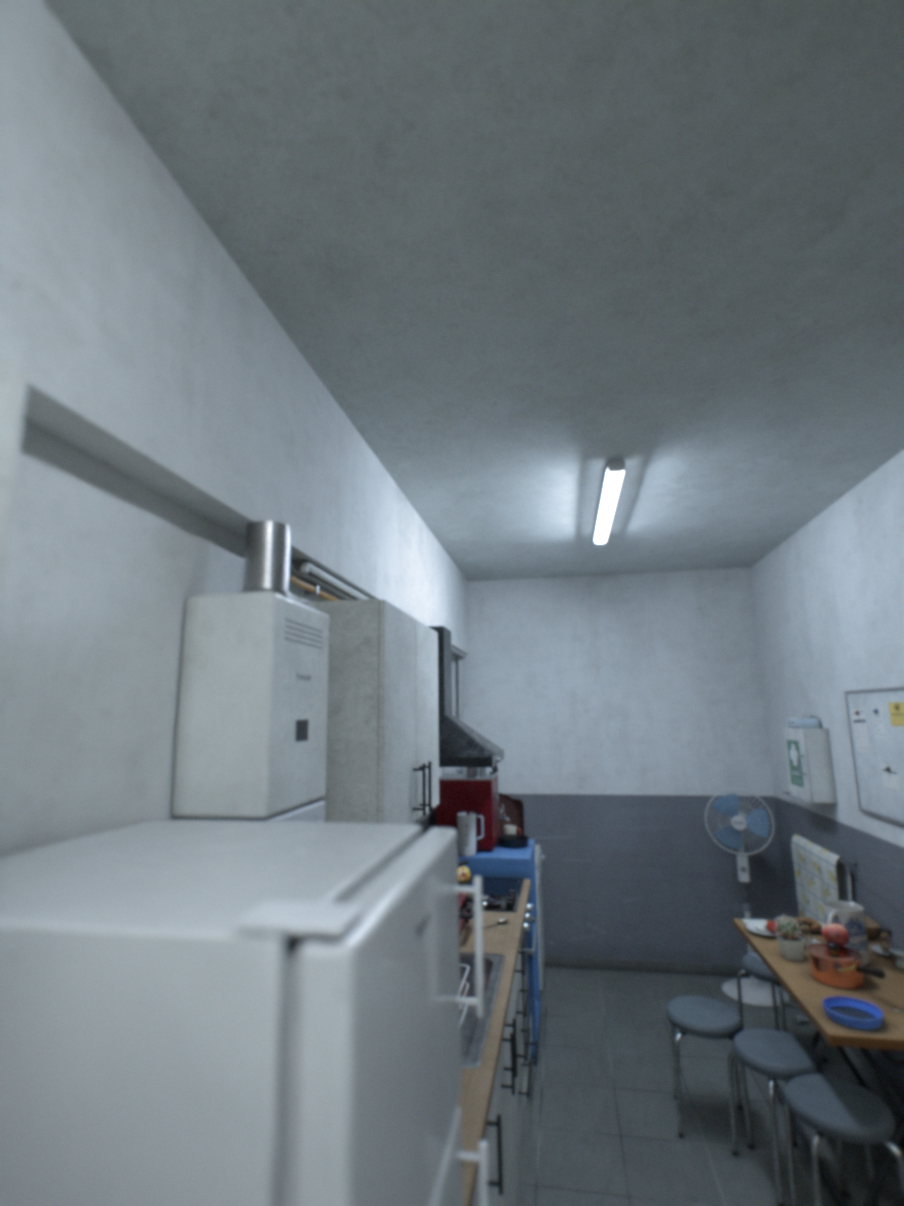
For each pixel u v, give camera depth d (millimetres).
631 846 4516
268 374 1631
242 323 1504
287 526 1542
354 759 1771
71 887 703
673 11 959
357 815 1741
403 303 1633
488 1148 1583
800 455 2645
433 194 1291
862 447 2572
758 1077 3081
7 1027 567
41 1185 537
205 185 1262
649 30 986
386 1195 591
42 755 991
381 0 939
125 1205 521
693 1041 3424
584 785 4648
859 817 3137
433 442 2471
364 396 2107
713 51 1018
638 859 4492
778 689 4226
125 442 1071
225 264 1436
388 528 2742
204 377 1326
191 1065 532
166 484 1266
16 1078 557
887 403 2203
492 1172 1633
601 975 4297
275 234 1393
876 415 2292
